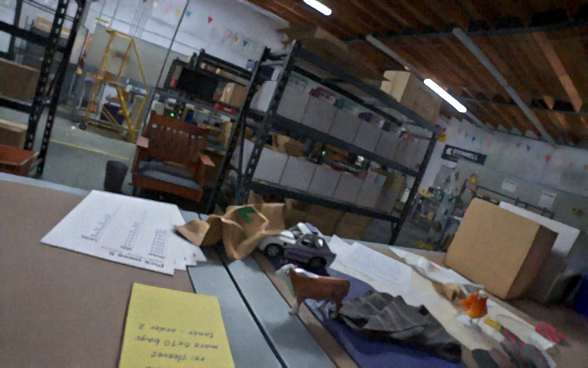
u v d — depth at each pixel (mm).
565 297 1292
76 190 627
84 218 523
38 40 1902
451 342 500
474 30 5345
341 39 9009
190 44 8552
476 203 1132
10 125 2258
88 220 523
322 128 2676
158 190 2462
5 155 1960
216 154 3889
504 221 1017
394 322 527
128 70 5618
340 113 2719
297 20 8811
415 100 2921
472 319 694
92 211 562
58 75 2323
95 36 5129
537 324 831
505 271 971
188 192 2469
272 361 368
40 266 356
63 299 322
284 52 2425
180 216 731
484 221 1084
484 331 657
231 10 8753
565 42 4797
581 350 748
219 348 347
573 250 1074
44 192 551
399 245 5330
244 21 9046
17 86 2097
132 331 316
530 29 4415
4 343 246
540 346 483
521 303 1004
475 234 1103
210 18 7855
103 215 567
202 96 3735
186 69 3540
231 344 374
